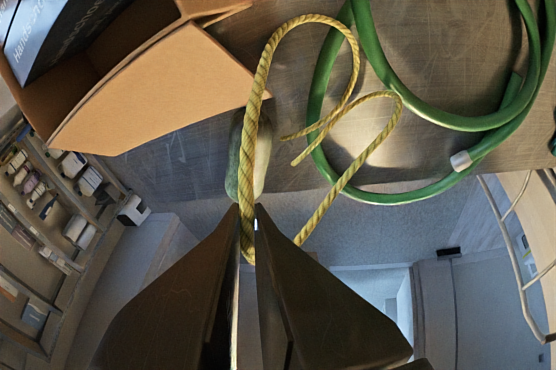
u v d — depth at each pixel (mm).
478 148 206
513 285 1330
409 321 1875
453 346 1312
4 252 937
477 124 184
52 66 164
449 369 1187
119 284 1713
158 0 174
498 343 1077
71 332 1372
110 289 1699
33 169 1220
